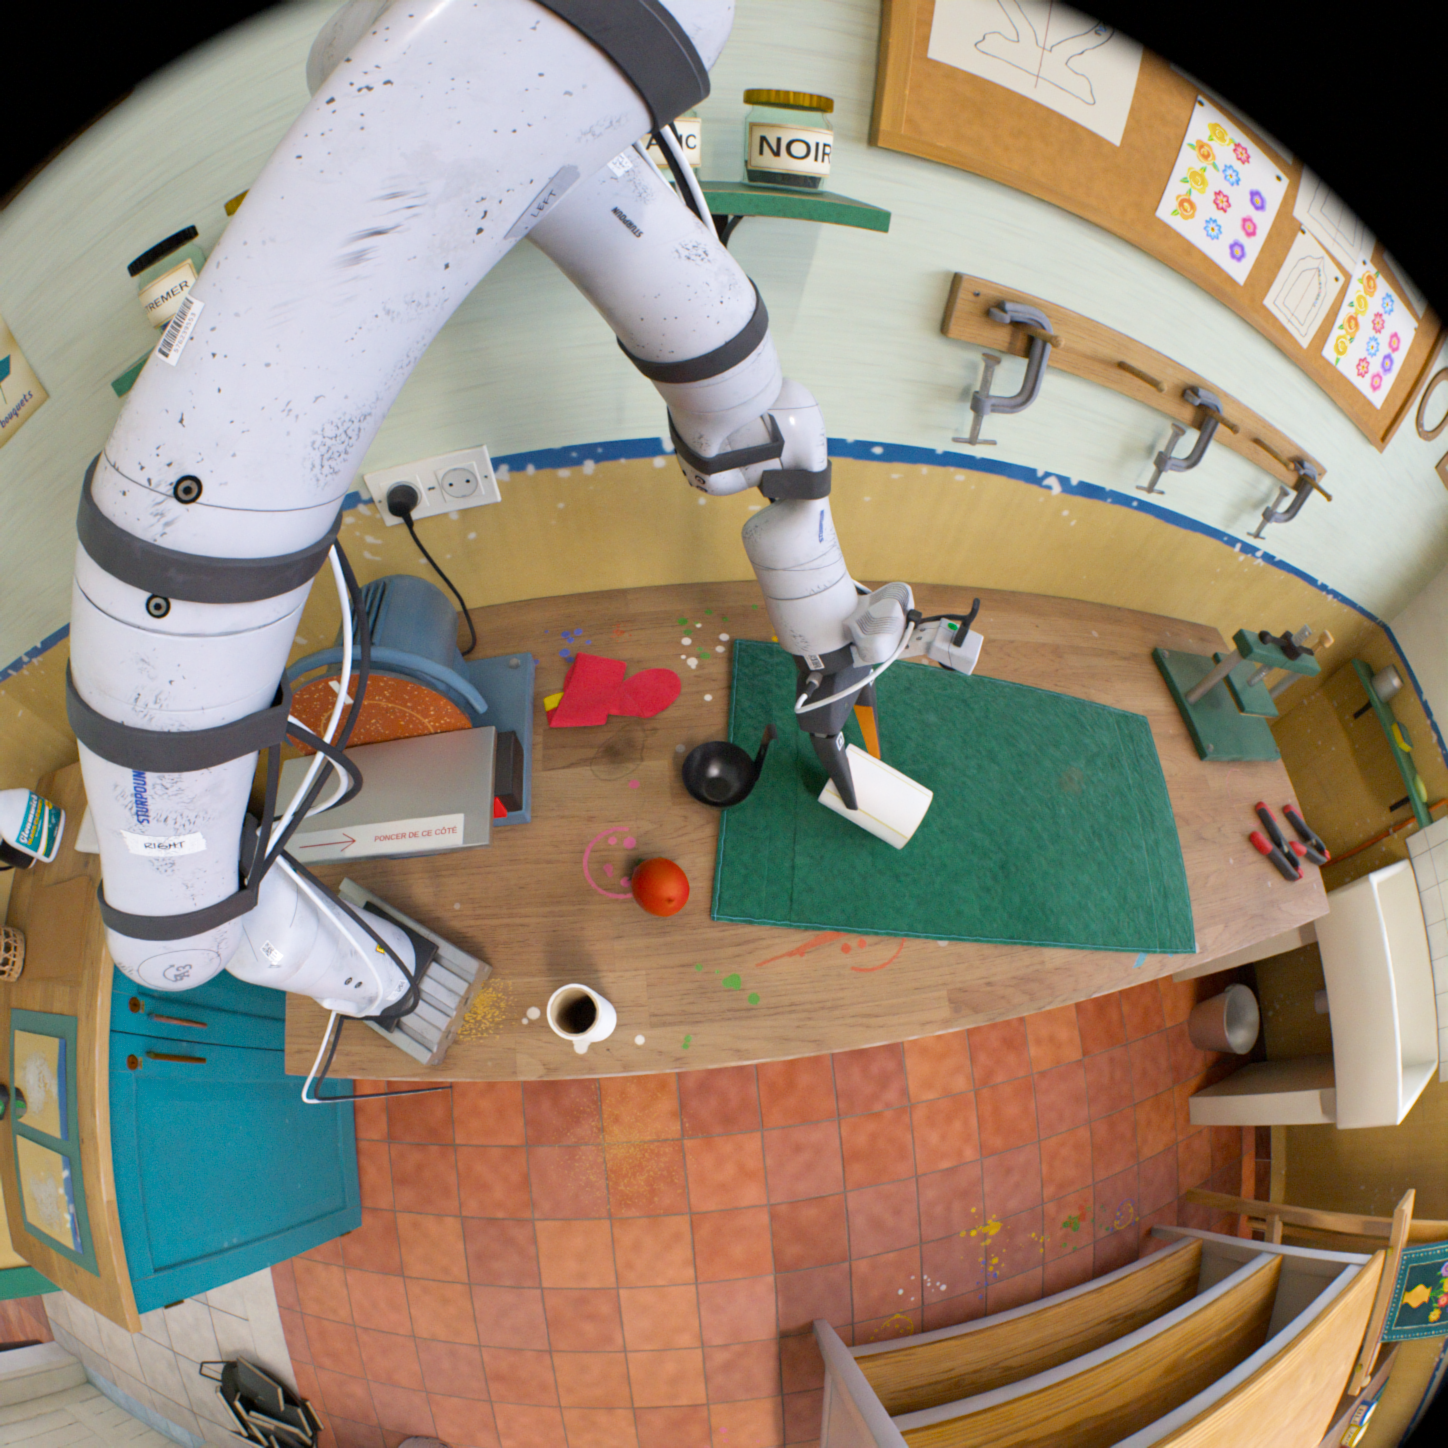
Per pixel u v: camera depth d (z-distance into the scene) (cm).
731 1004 55.3
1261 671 56.0
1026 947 56.2
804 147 16.3
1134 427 42.1
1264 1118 88.1
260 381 7.4
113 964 56.9
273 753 18.8
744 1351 108.2
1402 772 55.6
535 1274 116.5
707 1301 113.9
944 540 66.9
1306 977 101.4
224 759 16.0
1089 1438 48.8
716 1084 133.6
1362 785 77.1
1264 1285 53.2
